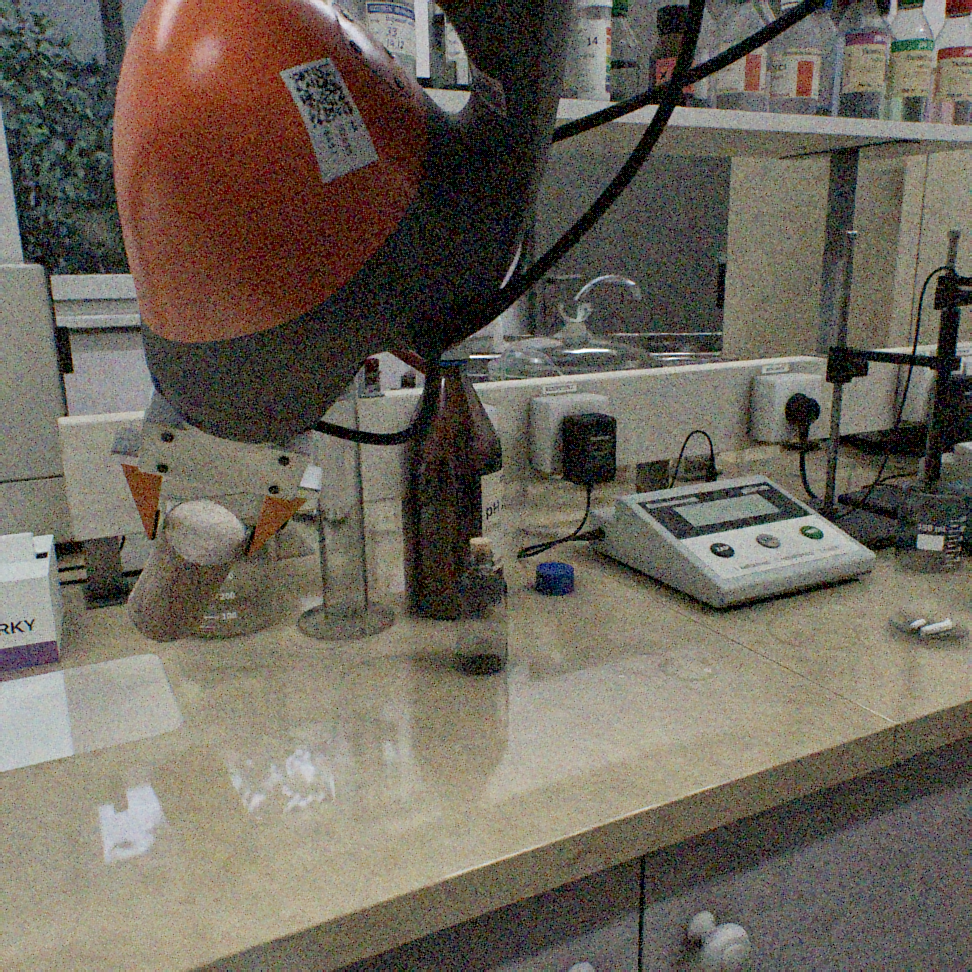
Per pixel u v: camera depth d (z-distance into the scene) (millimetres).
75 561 970
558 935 536
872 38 1035
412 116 343
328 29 320
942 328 860
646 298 3131
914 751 625
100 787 551
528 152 338
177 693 668
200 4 302
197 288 344
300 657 725
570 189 2921
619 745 587
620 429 1083
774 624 775
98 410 2533
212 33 297
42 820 520
